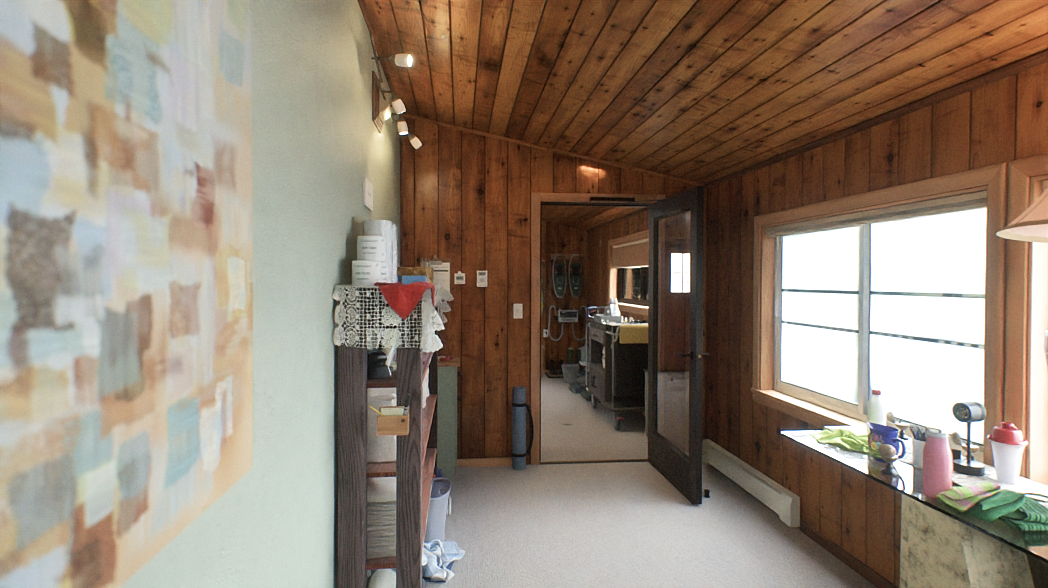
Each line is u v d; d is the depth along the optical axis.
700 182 4.528
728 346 4.188
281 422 1.455
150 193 0.766
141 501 0.749
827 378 3.237
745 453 3.945
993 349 2.117
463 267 4.358
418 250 4.321
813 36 2.118
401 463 2.077
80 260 0.627
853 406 3.020
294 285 1.563
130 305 0.721
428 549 2.884
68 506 0.612
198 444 0.908
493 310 4.387
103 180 0.667
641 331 5.317
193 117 0.889
